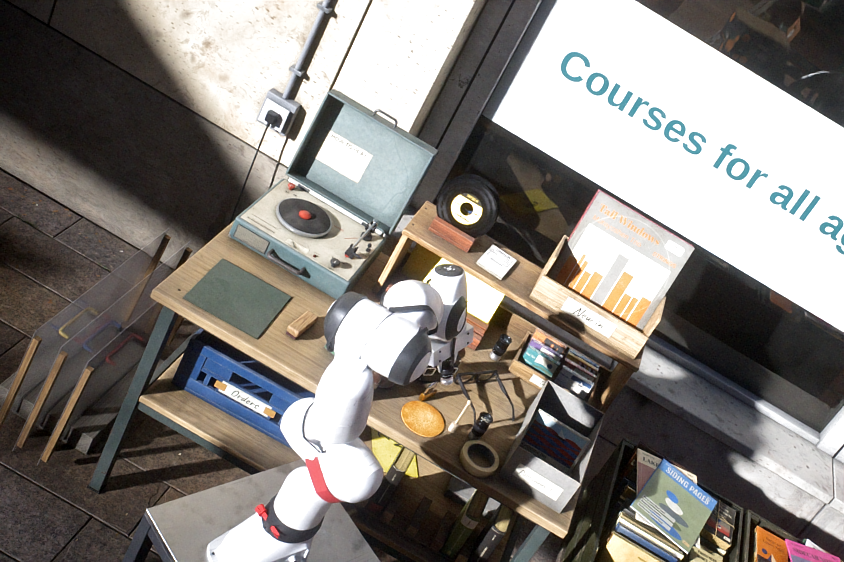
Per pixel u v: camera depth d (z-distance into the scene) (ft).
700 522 9.822
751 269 11.910
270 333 8.736
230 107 11.453
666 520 9.603
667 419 11.903
